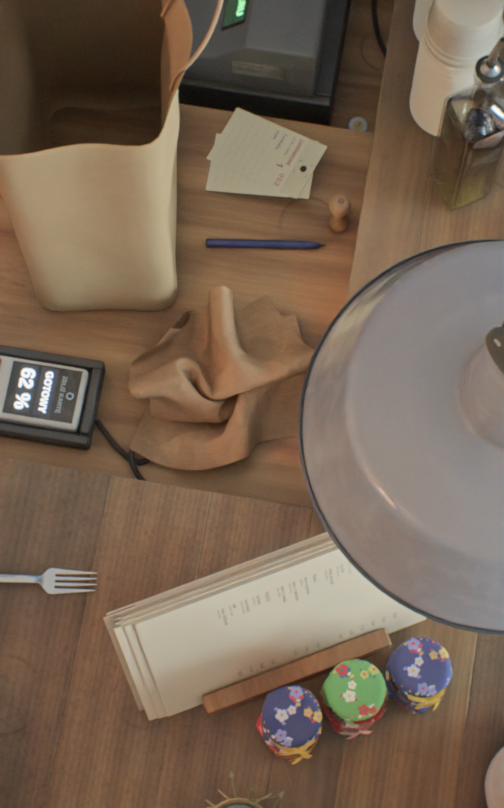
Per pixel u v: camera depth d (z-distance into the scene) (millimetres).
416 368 1236
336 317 1339
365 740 1755
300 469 1932
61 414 1913
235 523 1826
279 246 2006
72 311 1992
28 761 1751
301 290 1998
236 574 1606
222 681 1735
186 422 1943
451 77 1831
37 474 1844
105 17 1878
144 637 1615
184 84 2085
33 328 1986
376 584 1275
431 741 1754
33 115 1928
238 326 1963
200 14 2048
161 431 1940
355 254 1919
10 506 1834
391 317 1255
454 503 1209
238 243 2006
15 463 1848
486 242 1282
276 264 2008
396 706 1765
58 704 1769
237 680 1745
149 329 1984
